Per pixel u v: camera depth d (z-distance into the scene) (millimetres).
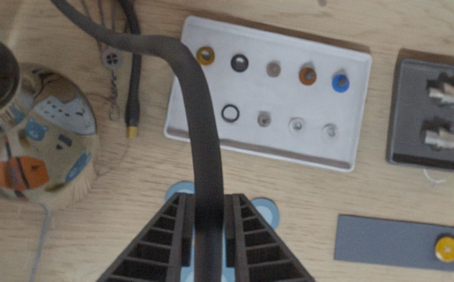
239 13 606
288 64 607
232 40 601
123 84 589
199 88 197
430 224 622
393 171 620
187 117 195
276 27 611
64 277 574
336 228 609
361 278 611
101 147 584
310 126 608
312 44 604
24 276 569
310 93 609
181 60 207
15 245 570
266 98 603
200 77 200
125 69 590
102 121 585
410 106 622
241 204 194
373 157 618
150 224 170
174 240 160
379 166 618
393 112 611
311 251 605
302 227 605
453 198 627
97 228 580
